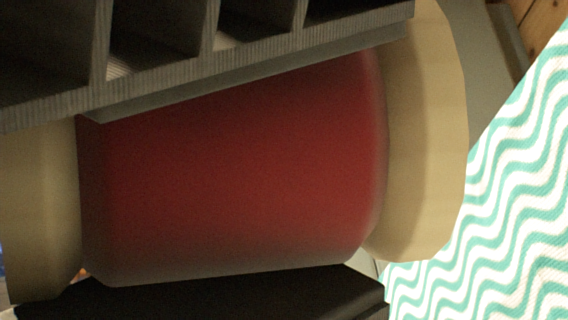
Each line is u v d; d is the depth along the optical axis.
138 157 0.080
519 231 0.486
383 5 0.079
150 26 0.068
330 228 0.089
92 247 0.085
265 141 0.083
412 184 0.088
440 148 0.087
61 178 0.080
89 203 0.082
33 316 0.086
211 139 0.082
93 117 0.063
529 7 1.989
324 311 0.088
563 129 0.439
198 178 0.082
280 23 0.072
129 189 0.081
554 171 0.449
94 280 0.092
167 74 0.063
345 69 0.086
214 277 0.093
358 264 1.635
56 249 0.082
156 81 0.063
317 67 0.086
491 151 0.511
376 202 0.089
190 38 0.065
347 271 0.095
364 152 0.086
